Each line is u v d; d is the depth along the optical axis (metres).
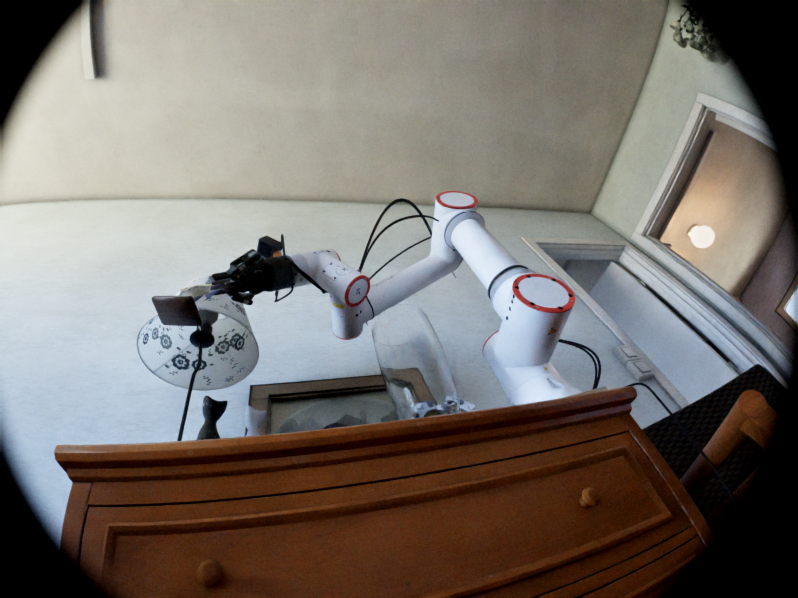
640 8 1.831
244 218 1.884
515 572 0.389
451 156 2.191
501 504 0.462
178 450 0.436
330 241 1.808
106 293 1.282
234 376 0.942
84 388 0.953
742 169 2.771
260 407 0.959
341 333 0.893
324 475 0.465
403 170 2.180
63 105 1.543
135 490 0.406
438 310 1.472
